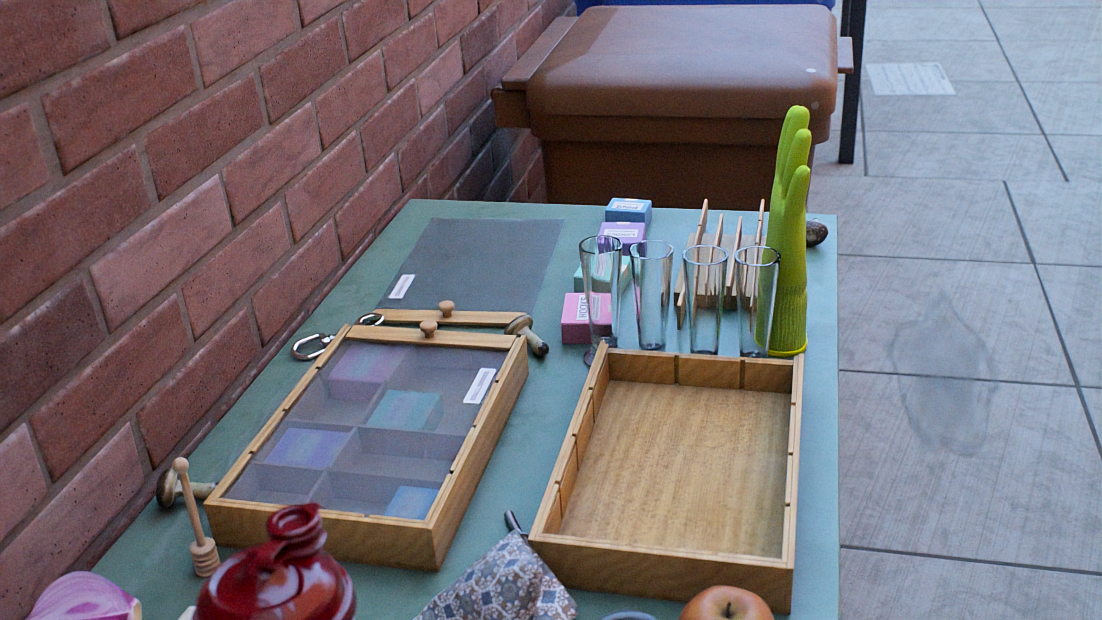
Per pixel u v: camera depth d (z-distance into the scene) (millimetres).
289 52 1197
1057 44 4596
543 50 1804
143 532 909
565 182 1716
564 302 1170
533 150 2294
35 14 803
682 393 1037
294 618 566
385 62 1468
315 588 580
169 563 872
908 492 2058
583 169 1697
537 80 1636
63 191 847
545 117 1650
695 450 955
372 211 1451
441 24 1679
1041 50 4533
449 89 1737
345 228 1368
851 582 1854
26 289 811
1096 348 2465
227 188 1086
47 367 838
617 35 1761
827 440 965
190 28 1008
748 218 1397
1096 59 4379
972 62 4449
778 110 1557
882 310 2679
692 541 850
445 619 775
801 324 1082
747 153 1620
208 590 583
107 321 910
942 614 1777
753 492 899
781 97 1547
